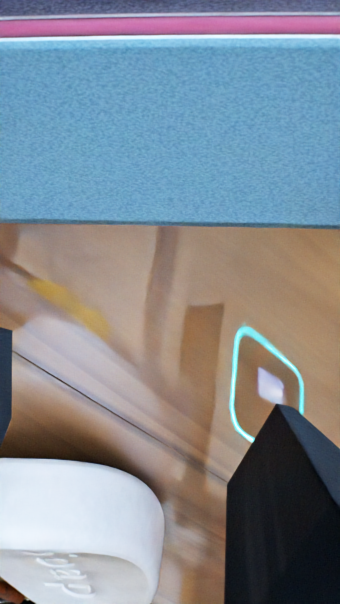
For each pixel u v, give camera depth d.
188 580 0.387
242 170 0.133
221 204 0.139
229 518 0.084
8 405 0.064
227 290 0.209
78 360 0.242
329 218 0.139
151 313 0.220
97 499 0.274
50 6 0.116
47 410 0.268
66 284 0.214
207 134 0.127
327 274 0.200
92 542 0.270
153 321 0.223
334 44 0.112
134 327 0.226
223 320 0.219
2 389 0.066
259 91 0.120
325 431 0.261
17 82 0.123
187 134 0.128
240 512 0.082
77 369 0.246
